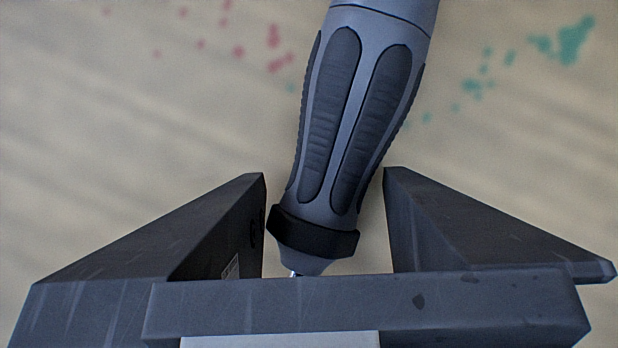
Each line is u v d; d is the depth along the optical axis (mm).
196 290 57
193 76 166
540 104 162
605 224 164
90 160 170
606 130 162
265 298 56
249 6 164
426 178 130
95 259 73
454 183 165
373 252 168
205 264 82
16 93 169
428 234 87
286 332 53
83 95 168
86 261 73
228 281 58
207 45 165
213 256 88
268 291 57
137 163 169
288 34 164
